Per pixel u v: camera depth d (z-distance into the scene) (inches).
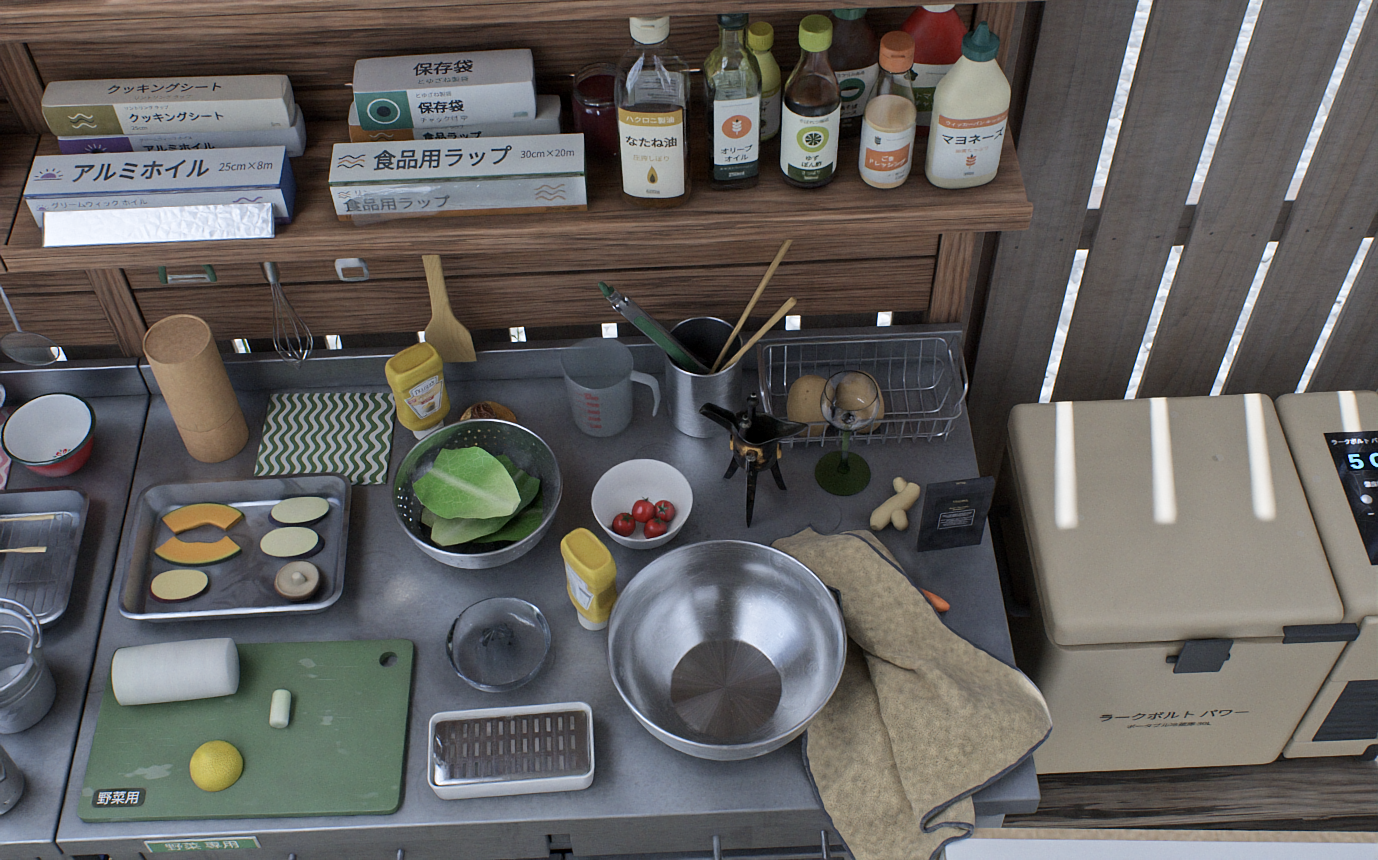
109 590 77.74
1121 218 81.24
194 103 67.34
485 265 79.59
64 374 83.39
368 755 71.12
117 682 71.16
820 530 78.63
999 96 64.23
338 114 71.62
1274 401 93.64
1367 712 84.43
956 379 80.66
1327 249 83.60
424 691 73.59
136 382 84.11
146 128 68.36
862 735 70.40
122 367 83.15
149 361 76.54
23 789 70.99
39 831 69.74
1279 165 78.73
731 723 72.05
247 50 68.64
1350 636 76.68
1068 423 83.91
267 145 69.43
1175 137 77.02
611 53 69.49
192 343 76.78
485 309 82.14
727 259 79.89
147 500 79.10
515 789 69.62
